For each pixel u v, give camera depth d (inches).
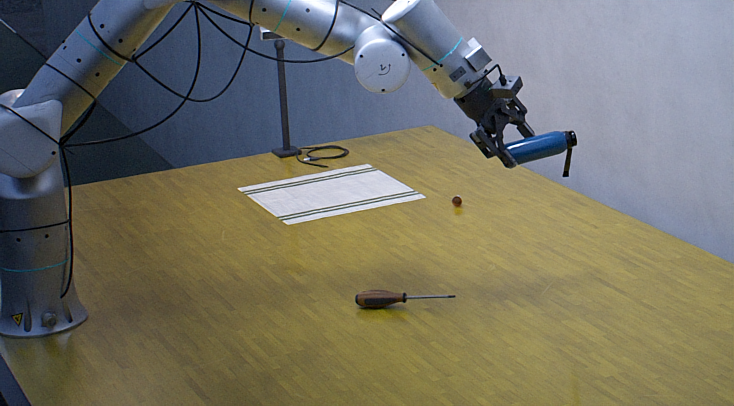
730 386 93.71
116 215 131.31
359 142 153.66
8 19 431.50
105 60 101.10
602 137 134.90
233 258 119.49
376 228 126.09
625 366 97.08
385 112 180.21
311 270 116.32
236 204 133.67
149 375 97.43
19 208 102.87
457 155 147.92
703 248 122.66
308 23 106.33
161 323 106.25
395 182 139.09
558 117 141.77
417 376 96.30
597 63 133.98
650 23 125.35
